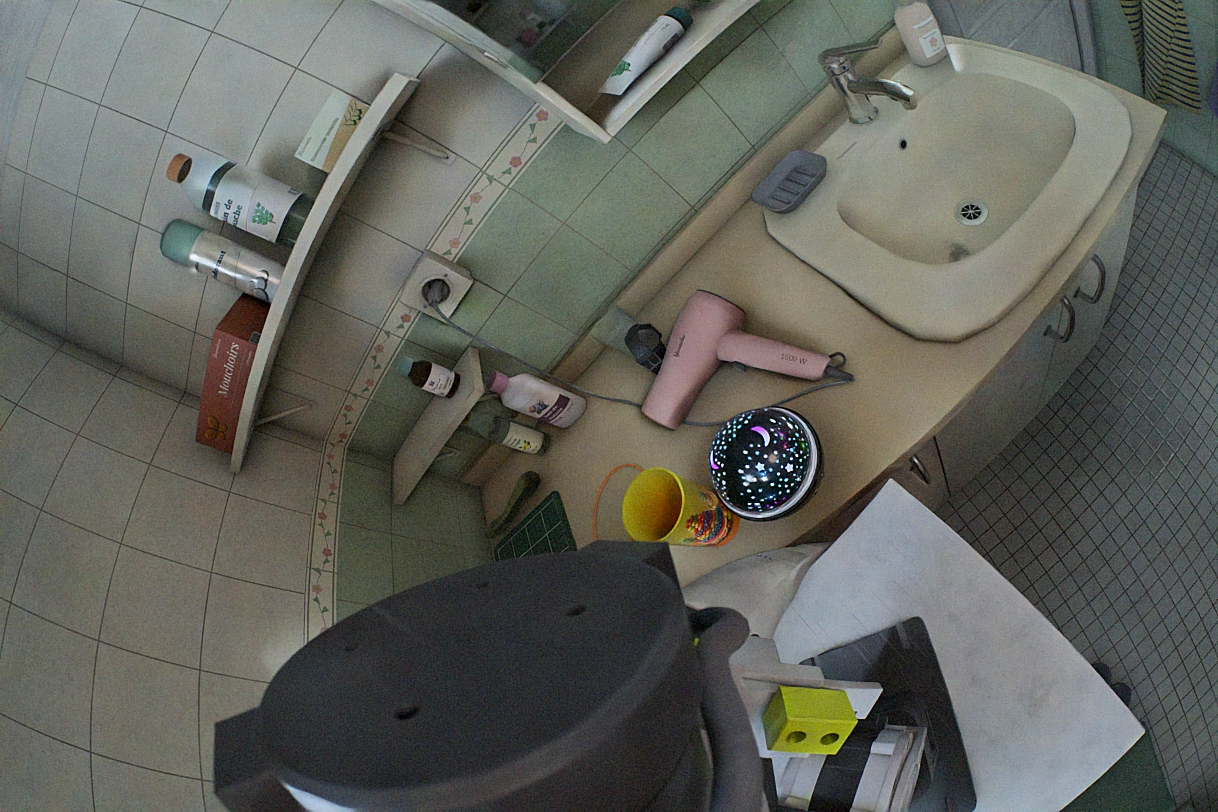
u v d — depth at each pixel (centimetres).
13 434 20.7
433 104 42.5
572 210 59.7
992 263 33.1
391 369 68.3
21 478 20.3
